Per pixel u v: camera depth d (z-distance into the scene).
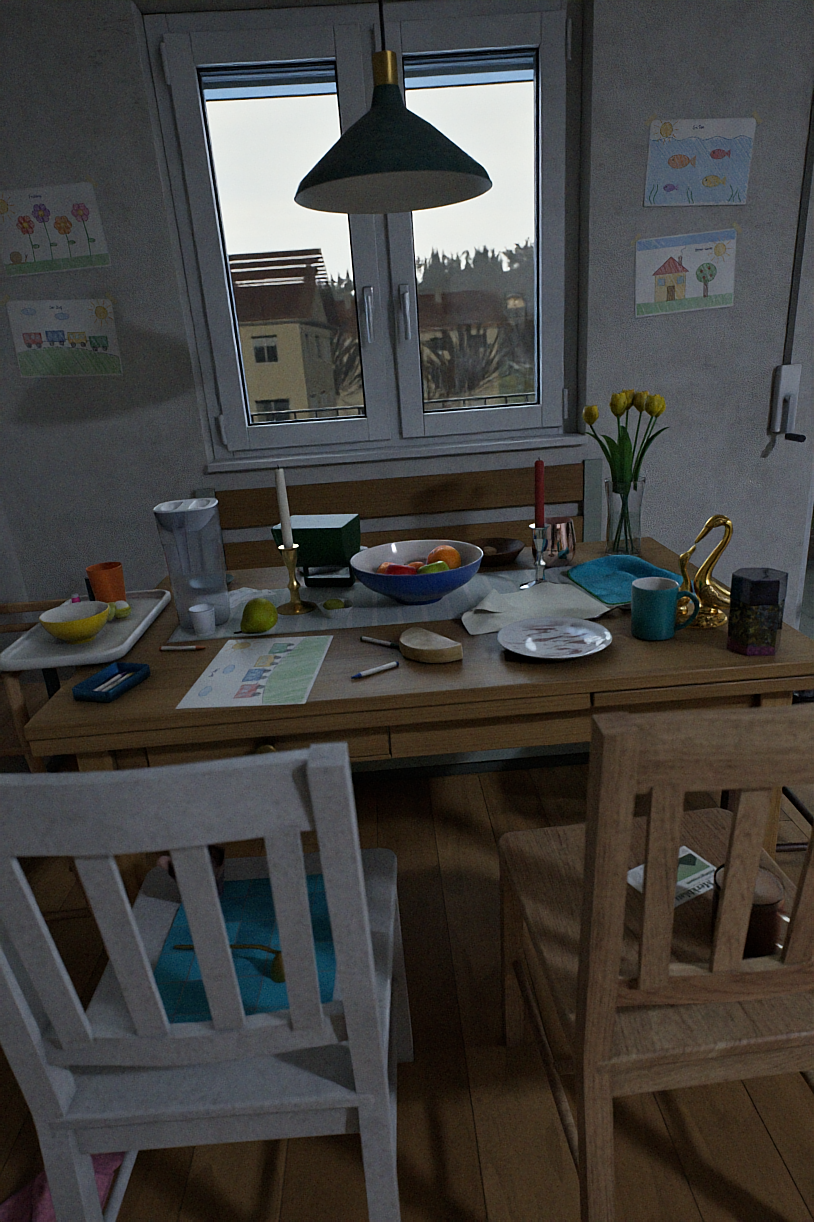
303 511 2.359
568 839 1.265
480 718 1.256
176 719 1.160
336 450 2.425
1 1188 1.245
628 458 1.708
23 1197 1.224
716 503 2.451
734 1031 0.904
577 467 2.359
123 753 1.242
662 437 2.369
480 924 1.714
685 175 2.126
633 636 1.330
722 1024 0.913
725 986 0.842
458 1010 1.498
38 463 2.294
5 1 1.920
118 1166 1.261
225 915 1.144
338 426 2.381
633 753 0.687
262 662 1.331
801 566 2.647
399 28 2.045
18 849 0.686
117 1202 1.010
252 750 1.248
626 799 0.710
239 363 2.330
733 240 2.189
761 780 0.707
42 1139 0.869
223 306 2.247
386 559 1.701
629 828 0.727
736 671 1.184
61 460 2.295
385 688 1.192
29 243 2.096
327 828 0.688
